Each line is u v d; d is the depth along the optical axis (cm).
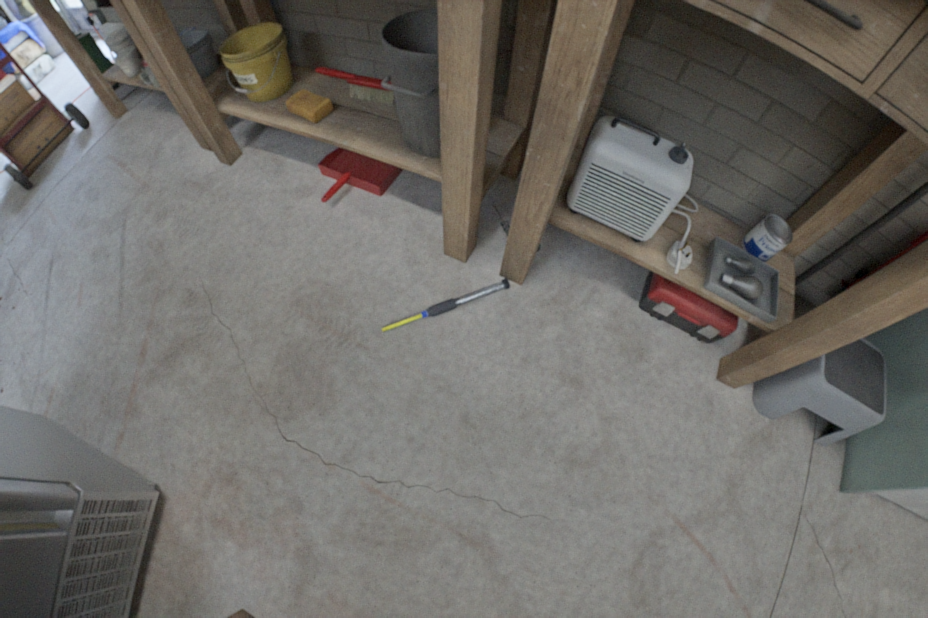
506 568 73.5
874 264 75.1
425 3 83.9
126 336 93.4
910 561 64.1
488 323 96.7
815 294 97.1
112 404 85.1
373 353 93.2
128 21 71.3
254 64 87.6
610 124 65.9
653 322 97.3
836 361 69.7
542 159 60.8
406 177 116.3
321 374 90.8
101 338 92.9
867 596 62.2
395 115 97.5
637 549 74.4
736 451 82.8
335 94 102.2
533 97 87.8
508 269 96.9
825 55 25.4
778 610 64.8
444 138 66.0
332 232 107.6
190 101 91.9
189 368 90.3
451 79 53.6
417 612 69.3
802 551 70.5
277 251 105.0
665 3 59.0
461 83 53.5
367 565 73.3
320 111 94.2
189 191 115.7
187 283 100.7
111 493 57.8
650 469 81.9
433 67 65.1
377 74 113.8
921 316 67.6
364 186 111.8
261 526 75.5
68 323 94.6
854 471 73.9
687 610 67.5
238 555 72.3
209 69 109.2
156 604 65.0
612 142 63.9
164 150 125.7
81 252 106.1
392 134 94.2
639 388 90.0
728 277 74.7
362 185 111.8
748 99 66.1
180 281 101.0
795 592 66.1
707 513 76.9
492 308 98.4
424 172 88.8
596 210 77.4
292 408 87.2
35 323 94.3
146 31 68.9
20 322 94.3
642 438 85.0
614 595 70.2
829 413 71.6
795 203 79.0
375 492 80.0
